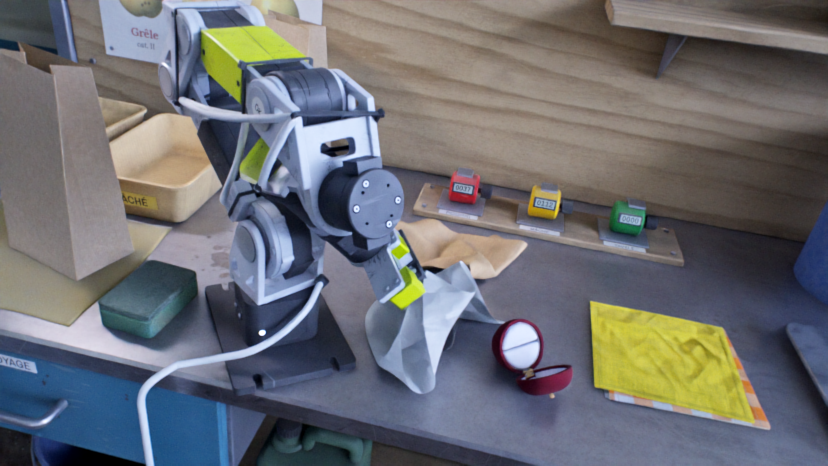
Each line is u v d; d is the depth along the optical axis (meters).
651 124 0.984
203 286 0.765
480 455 0.597
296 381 0.640
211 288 0.746
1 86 0.699
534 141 1.037
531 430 0.618
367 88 1.057
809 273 0.895
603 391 0.676
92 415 0.719
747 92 0.932
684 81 0.943
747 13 0.874
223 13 0.624
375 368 0.671
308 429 1.126
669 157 1.002
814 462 0.621
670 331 0.772
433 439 0.601
